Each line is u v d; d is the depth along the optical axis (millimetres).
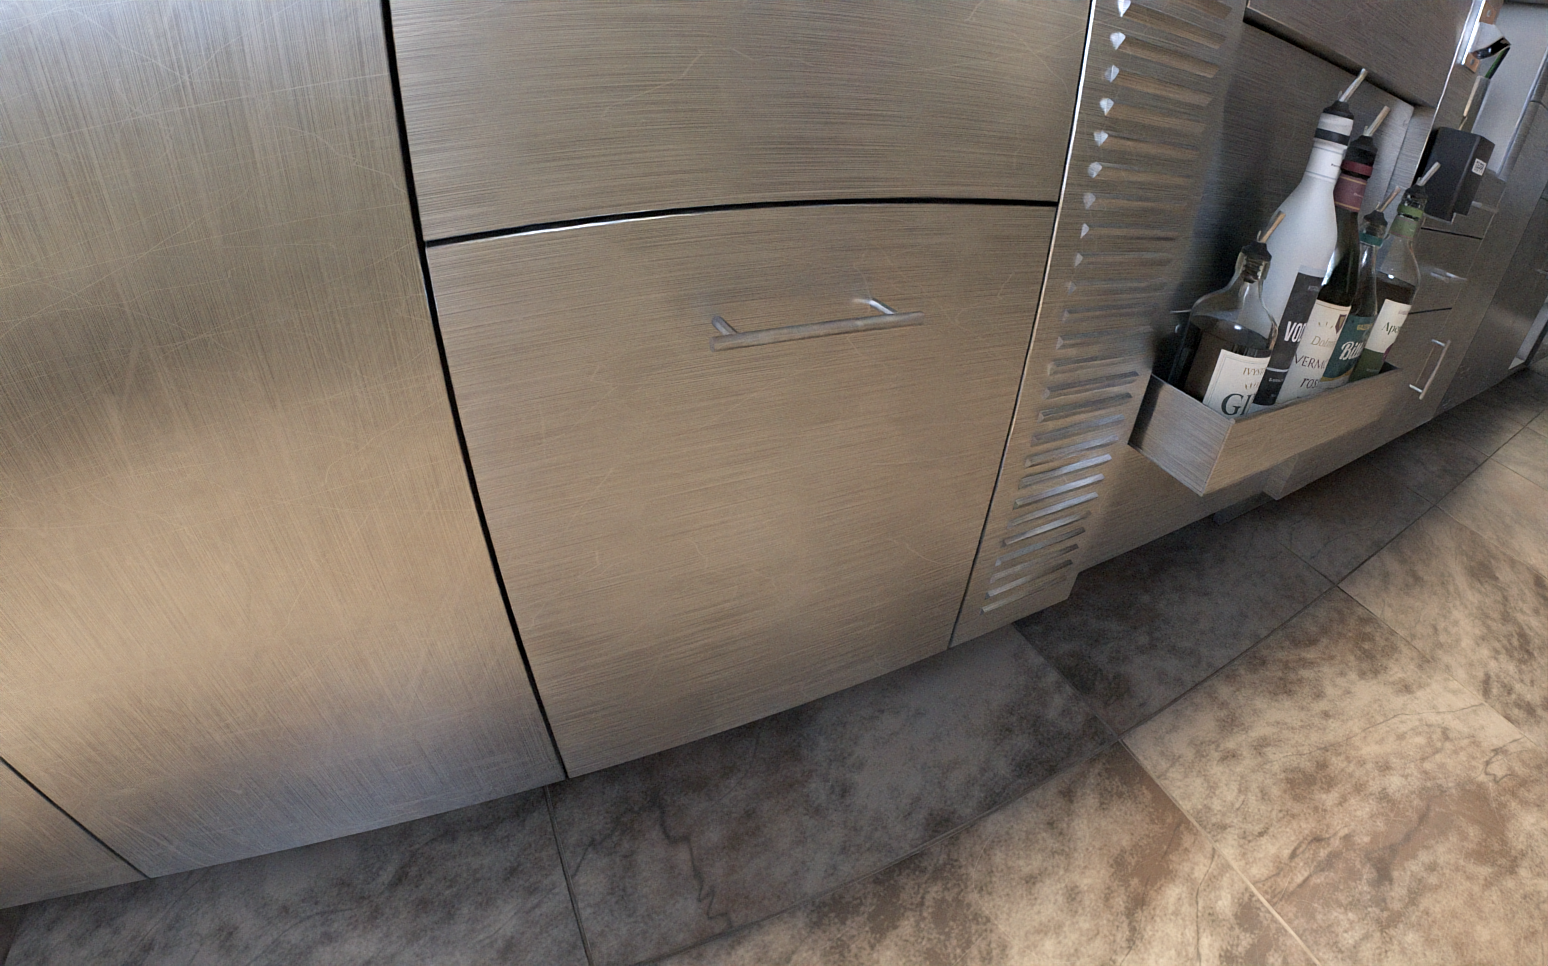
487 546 368
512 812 588
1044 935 497
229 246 226
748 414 393
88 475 240
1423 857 502
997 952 487
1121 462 656
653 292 326
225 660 327
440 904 503
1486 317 1058
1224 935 475
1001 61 324
